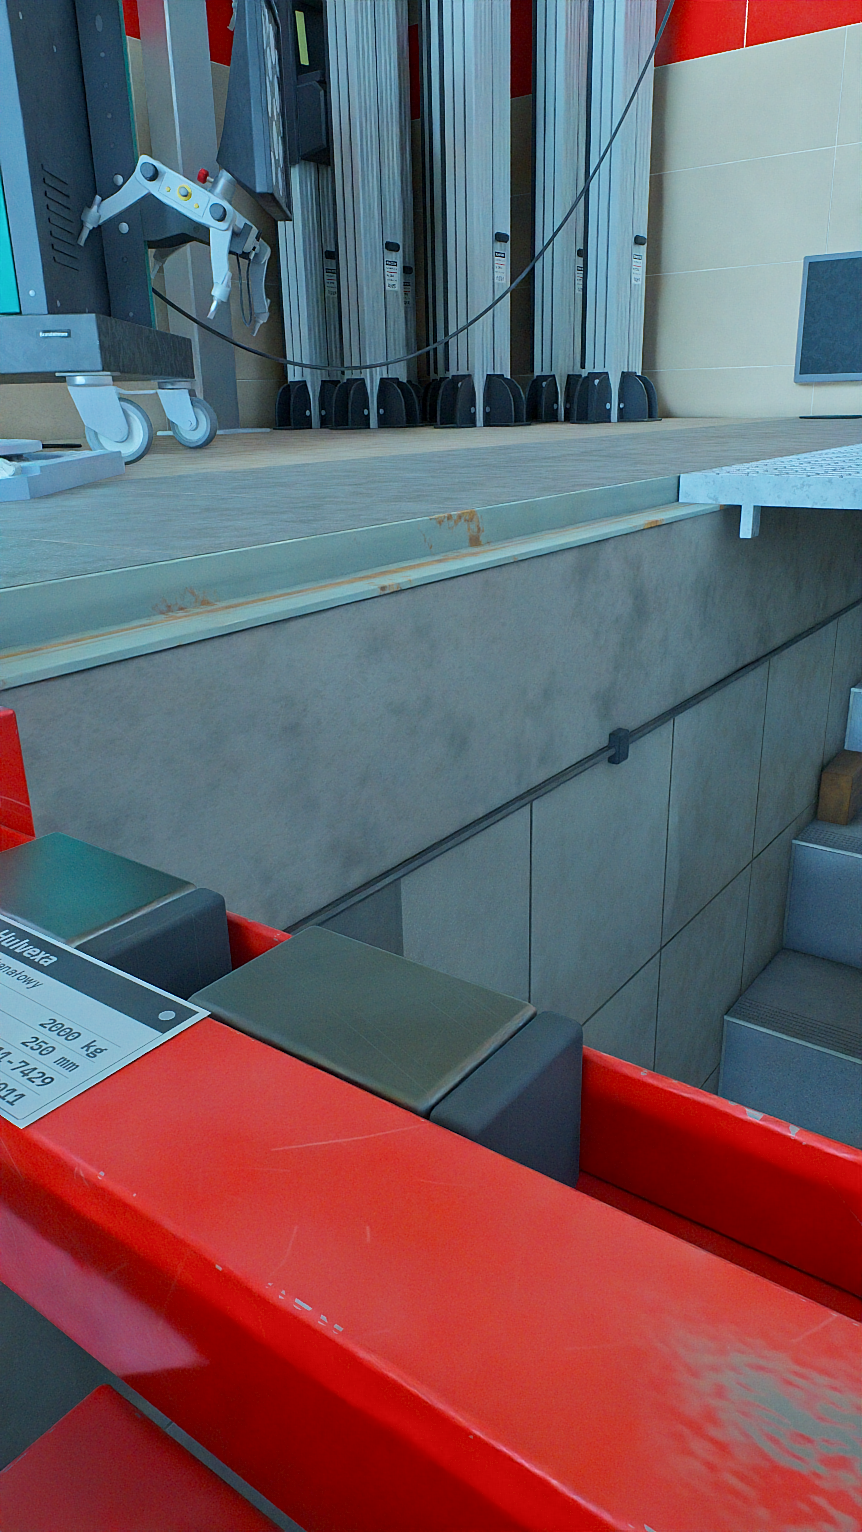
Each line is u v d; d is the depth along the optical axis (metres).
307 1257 0.173
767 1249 0.233
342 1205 0.184
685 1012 1.349
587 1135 0.256
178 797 0.583
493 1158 0.195
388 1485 0.161
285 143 1.971
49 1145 0.202
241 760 0.617
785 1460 0.138
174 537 0.719
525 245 3.707
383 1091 0.219
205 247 2.996
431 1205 0.184
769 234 3.219
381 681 0.711
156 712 0.559
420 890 0.797
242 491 1.077
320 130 3.032
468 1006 0.247
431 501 0.922
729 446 1.697
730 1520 0.131
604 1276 0.168
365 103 2.957
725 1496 0.134
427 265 3.572
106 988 0.254
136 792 0.558
